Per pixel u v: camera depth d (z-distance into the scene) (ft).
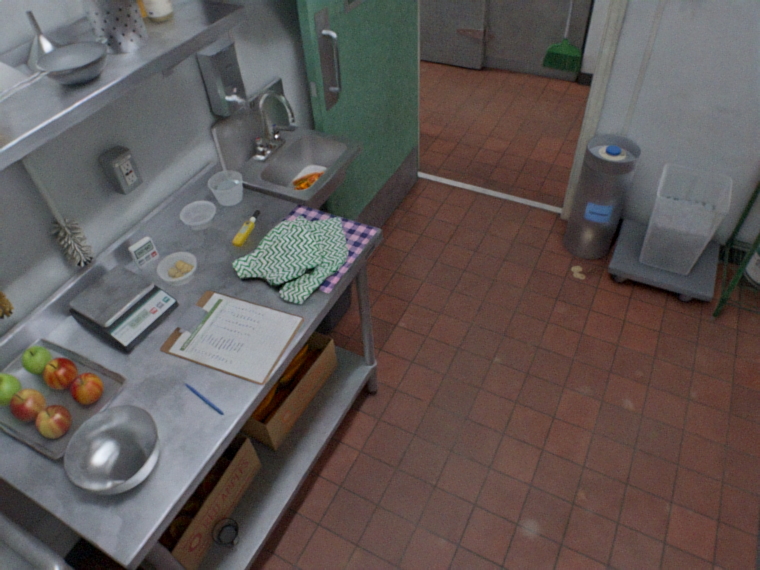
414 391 7.605
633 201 9.081
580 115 12.470
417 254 9.534
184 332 4.753
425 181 11.011
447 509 6.439
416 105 9.764
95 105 3.591
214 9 4.526
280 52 6.704
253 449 5.887
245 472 5.856
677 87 7.591
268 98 6.660
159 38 4.154
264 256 5.204
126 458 3.952
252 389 4.322
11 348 4.547
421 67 14.628
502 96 13.277
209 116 5.960
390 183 9.775
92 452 3.928
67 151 4.579
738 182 8.039
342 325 8.512
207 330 4.757
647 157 8.470
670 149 8.214
